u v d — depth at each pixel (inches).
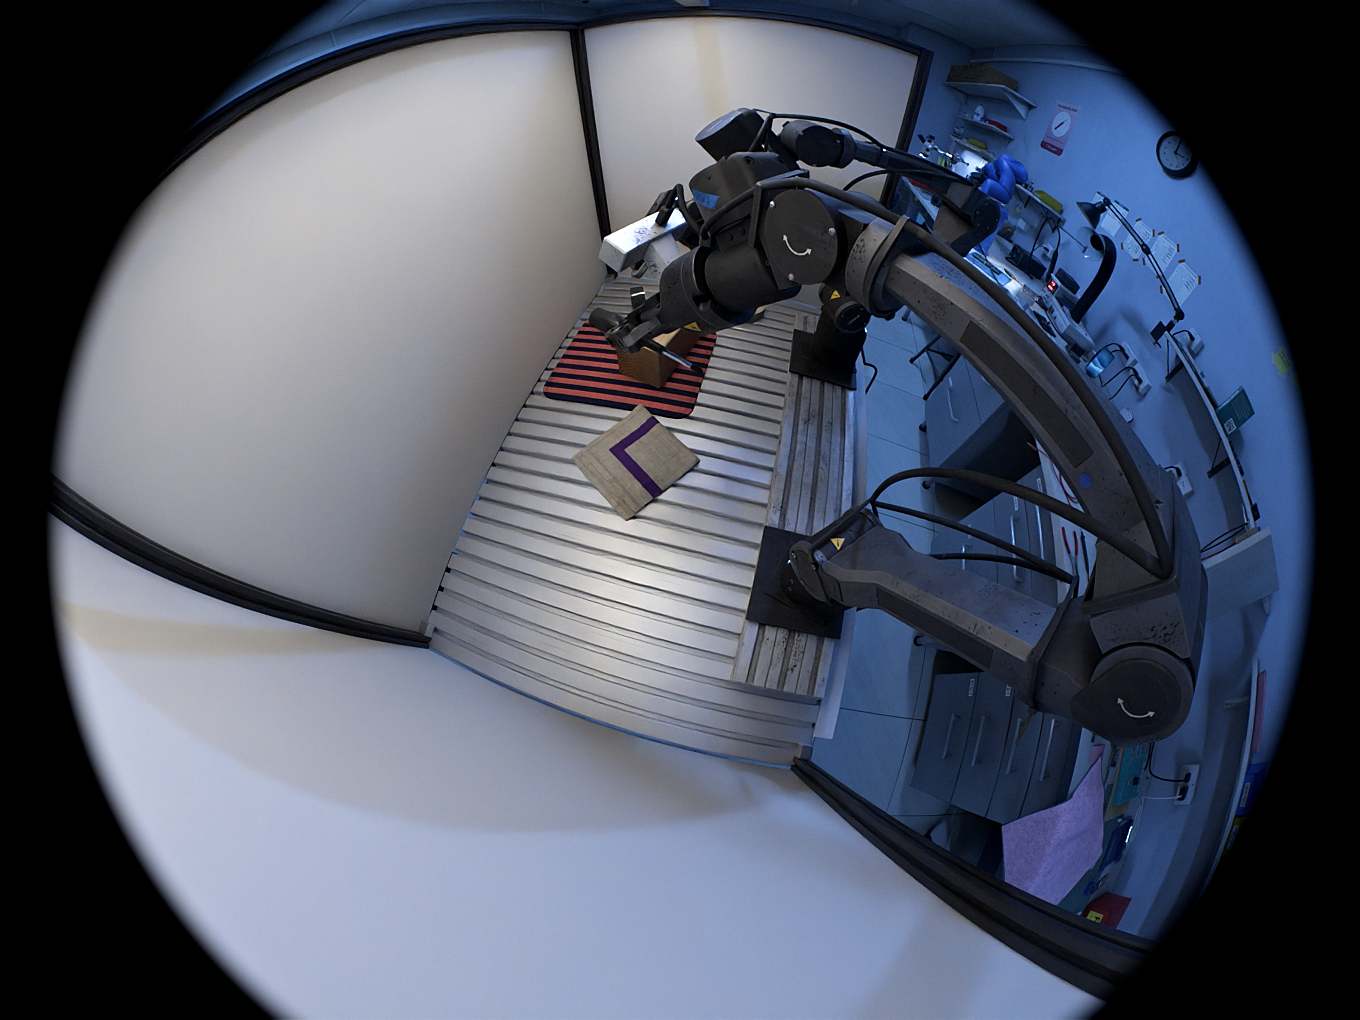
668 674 17.87
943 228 12.50
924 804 37.56
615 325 14.18
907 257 4.37
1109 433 2.17
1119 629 2.54
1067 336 33.48
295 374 7.37
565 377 24.97
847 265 5.22
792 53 8.01
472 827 4.51
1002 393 4.14
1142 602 2.09
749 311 10.41
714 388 24.43
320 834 2.02
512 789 6.78
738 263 7.99
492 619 18.88
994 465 43.05
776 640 16.89
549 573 19.85
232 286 3.14
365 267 8.39
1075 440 3.11
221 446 4.93
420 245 10.49
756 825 8.26
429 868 2.86
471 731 9.36
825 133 8.19
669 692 17.58
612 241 8.57
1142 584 2.14
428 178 8.50
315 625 9.82
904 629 48.09
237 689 3.08
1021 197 39.98
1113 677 2.61
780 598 17.23
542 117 11.69
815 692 15.89
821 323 20.30
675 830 7.19
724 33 7.40
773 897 4.50
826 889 4.75
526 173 13.91
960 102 44.27
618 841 5.98
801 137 8.56
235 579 6.04
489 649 18.25
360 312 9.26
